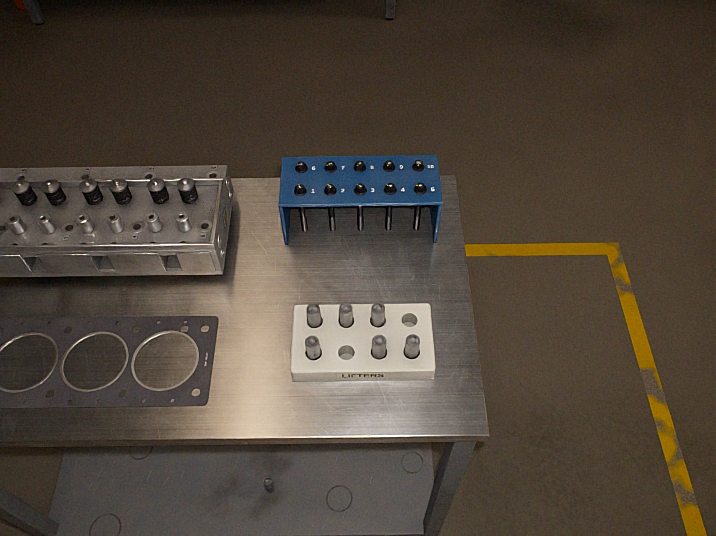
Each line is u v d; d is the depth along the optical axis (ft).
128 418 3.168
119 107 8.607
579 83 8.792
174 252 3.404
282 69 9.025
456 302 3.532
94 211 3.545
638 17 9.634
